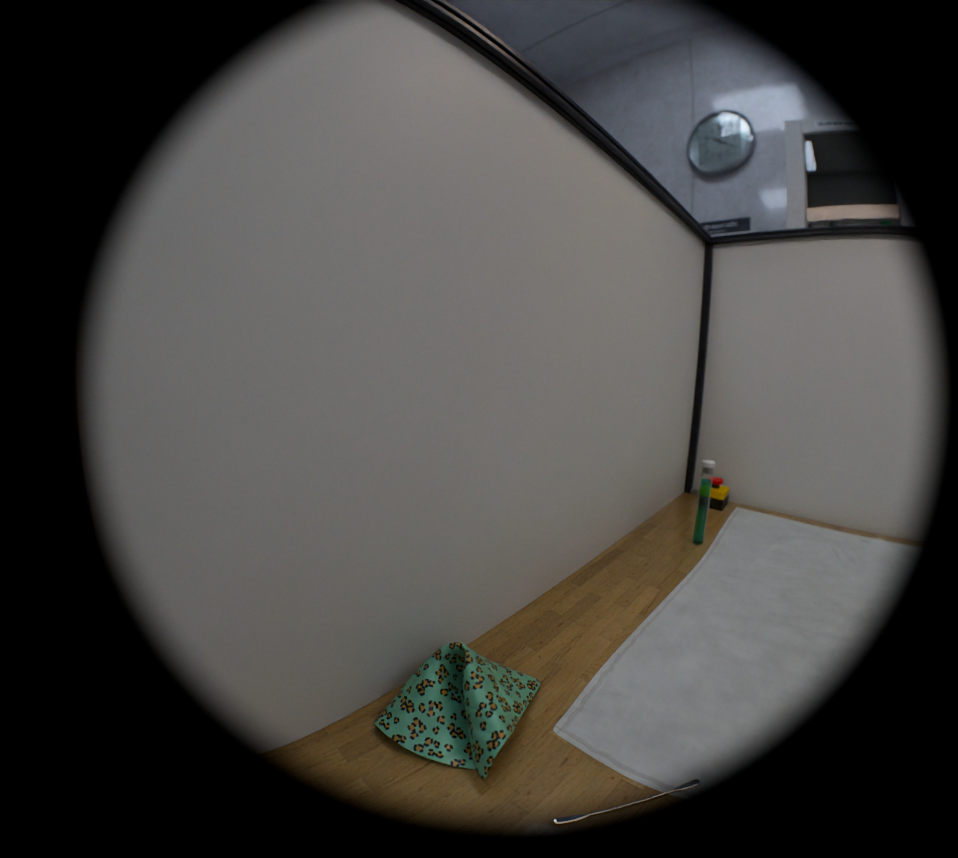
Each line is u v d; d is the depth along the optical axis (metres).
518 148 0.477
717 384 1.107
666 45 1.684
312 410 0.326
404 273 0.378
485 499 0.501
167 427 0.246
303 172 0.295
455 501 0.462
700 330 1.113
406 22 0.336
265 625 0.307
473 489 0.483
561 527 0.650
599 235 0.642
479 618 0.518
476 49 0.402
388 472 0.389
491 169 0.447
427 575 0.441
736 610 0.583
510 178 0.472
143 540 0.235
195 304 0.252
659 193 0.778
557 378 0.594
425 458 0.422
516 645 0.508
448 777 0.313
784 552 0.776
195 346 0.255
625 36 1.716
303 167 0.294
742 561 0.743
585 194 0.599
